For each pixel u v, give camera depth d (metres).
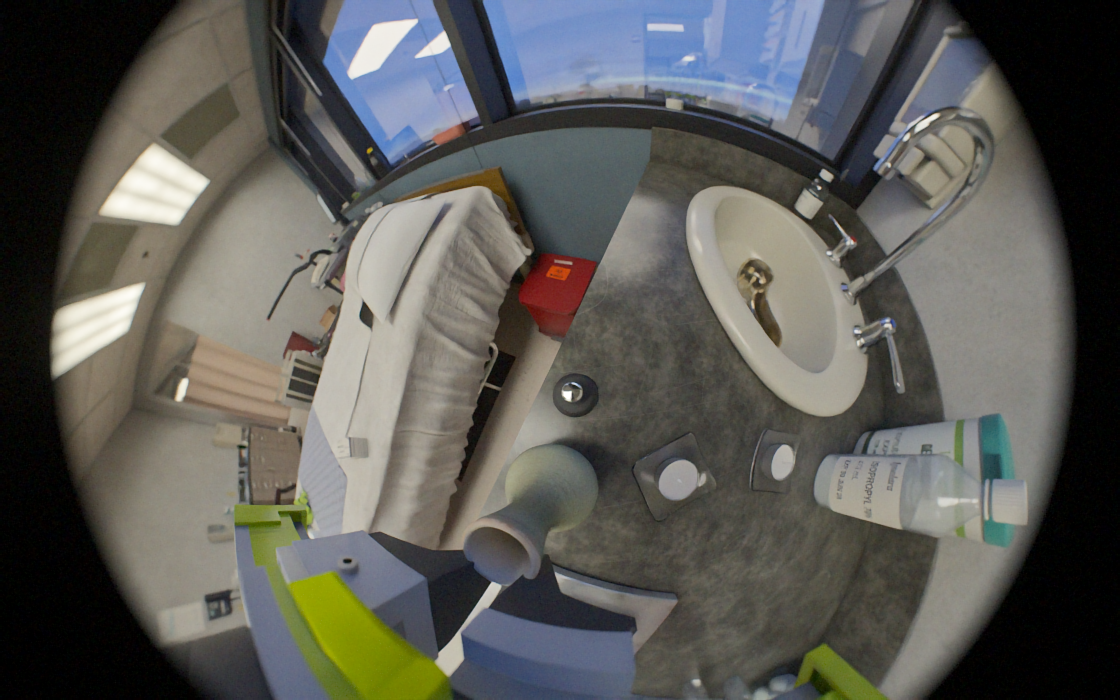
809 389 0.119
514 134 0.437
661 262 0.238
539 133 0.421
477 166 0.599
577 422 0.181
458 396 0.663
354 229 0.869
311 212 1.103
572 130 0.388
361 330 0.576
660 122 0.280
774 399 0.144
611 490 0.149
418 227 0.462
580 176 0.534
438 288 0.519
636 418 0.173
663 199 0.299
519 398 1.105
